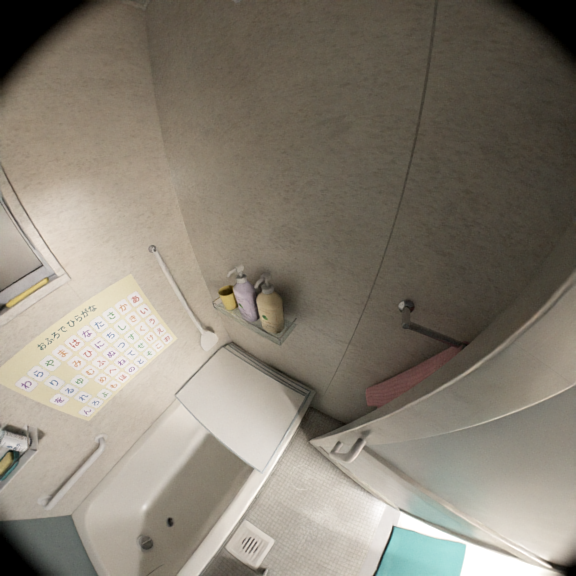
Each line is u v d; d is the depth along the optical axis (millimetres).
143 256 475
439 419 98
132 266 449
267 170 291
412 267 273
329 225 311
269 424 727
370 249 298
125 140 250
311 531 560
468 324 262
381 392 476
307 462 903
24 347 165
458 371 78
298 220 337
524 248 138
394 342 404
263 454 615
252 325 534
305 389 913
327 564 400
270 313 475
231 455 880
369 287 351
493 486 78
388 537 484
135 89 178
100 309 379
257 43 113
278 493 740
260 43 112
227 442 639
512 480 60
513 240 145
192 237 601
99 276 353
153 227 467
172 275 616
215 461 833
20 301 149
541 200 92
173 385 778
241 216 407
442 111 107
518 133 69
